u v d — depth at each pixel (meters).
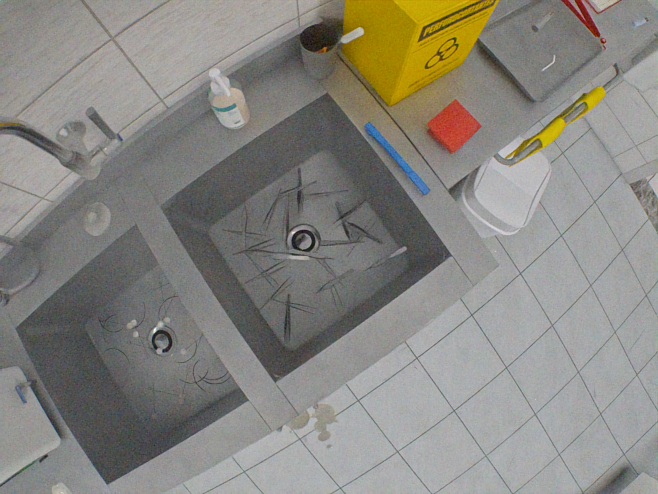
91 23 0.389
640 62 1.100
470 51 0.761
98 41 0.422
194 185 0.737
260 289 0.970
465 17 0.535
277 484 1.475
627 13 0.793
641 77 1.135
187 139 0.728
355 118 0.735
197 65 0.614
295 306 0.965
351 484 1.477
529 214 1.189
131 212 0.709
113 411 0.834
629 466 1.472
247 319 0.808
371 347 0.680
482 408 1.523
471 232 0.708
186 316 0.959
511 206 1.188
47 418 0.633
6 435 0.526
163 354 0.944
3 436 0.520
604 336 1.562
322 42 0.710
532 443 1.497
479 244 0.706
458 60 0.717
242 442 0.655
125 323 0.954
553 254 1.613
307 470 1.486
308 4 0.639
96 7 0.374
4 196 0.524
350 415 1.520
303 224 0.990
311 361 0.676
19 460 0.520
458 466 1.487
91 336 0.947
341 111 0.746
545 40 0.771
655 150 1.390
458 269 0.699
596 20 0.787
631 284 1.596
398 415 1.521
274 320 0.960
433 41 0.559
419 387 1.536
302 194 0.991
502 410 1.521
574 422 1.508
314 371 0.674
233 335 0.681
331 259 0.981
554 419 1.512
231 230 0.988
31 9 0.324
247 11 0.565
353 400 1.529
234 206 0.980
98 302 0.907
